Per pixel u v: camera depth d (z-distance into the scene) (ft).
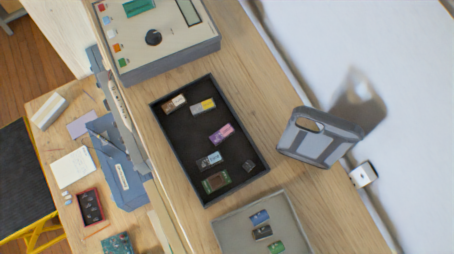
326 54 1.500
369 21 1.138
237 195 1.640
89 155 4.181
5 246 6.209
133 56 1.739
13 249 6.195
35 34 7.823
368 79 1.290
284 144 1.569
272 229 1.578
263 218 1.547
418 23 0.939
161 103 1.771
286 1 1.619
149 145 1.720
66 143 4.255
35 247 6.221
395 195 1.444
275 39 1.934
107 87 2.709
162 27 1.798
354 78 1.377
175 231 2.417
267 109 1.787
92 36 3.971
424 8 0.894
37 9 3.249
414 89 1.074
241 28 1.952
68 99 4.457
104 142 3.754
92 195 4.018
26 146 4.728
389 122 1.278
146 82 1.836
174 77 1.846
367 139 1.480
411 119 1.149
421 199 1.274
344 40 1.327
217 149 1.691
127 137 2.572
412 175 1.272
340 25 1.307
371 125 1.405
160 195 2.508
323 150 1.457
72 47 3.959
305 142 1.458
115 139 3.766
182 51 1.744
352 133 1.219
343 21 1.277
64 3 3.359
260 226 1.582
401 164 1.313
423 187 1.234
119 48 1.740
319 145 1.431
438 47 0.908
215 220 1.537
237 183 1.636
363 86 1.342
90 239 3.868
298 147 1.532
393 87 1.171
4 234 4.312
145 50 1.751
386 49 1.120
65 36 3.754
